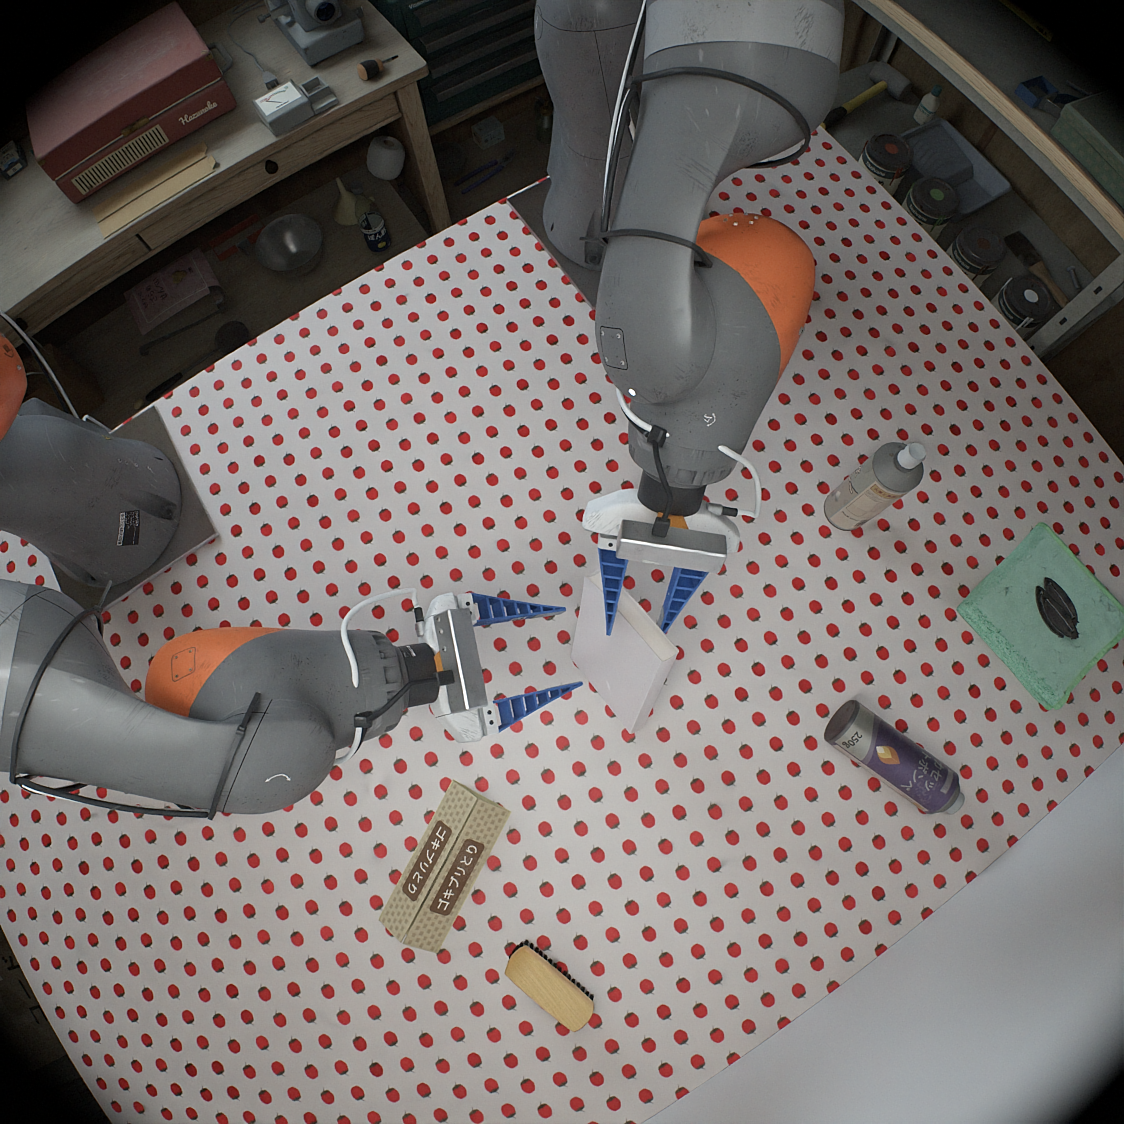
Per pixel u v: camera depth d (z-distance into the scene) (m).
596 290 1.010
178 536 0.932
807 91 0.365
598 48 0.668
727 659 0.894
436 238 1.048
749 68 0.354
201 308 1.748
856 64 1.573
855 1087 0.606
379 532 0.939
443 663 0.560
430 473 0.958
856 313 1.009
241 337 1.718
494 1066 0.784
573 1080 0.779
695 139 0.375
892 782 0.808
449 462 0.961
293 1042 0.790
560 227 0.990
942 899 0.820
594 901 0.828
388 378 0.993
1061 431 0.963
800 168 1.075
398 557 0.931
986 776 0.854
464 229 1.051
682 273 0.398
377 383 0.991
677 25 0.360
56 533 0.781
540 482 0.953
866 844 0.838
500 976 0.809
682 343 0.416
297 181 1.842
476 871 0.831
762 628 0.902
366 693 0.531
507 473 0.956
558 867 0.838
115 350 1.726
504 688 0.889
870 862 0.833
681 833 0.845
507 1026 0.795
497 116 2.021
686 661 0.894
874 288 1.020
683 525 0.544
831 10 0.347
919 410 0.972
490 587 0.920
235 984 0.806
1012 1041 0.525
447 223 1.671
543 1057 0.786
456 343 1.004
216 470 0.964
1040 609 0.875
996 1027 0.556
